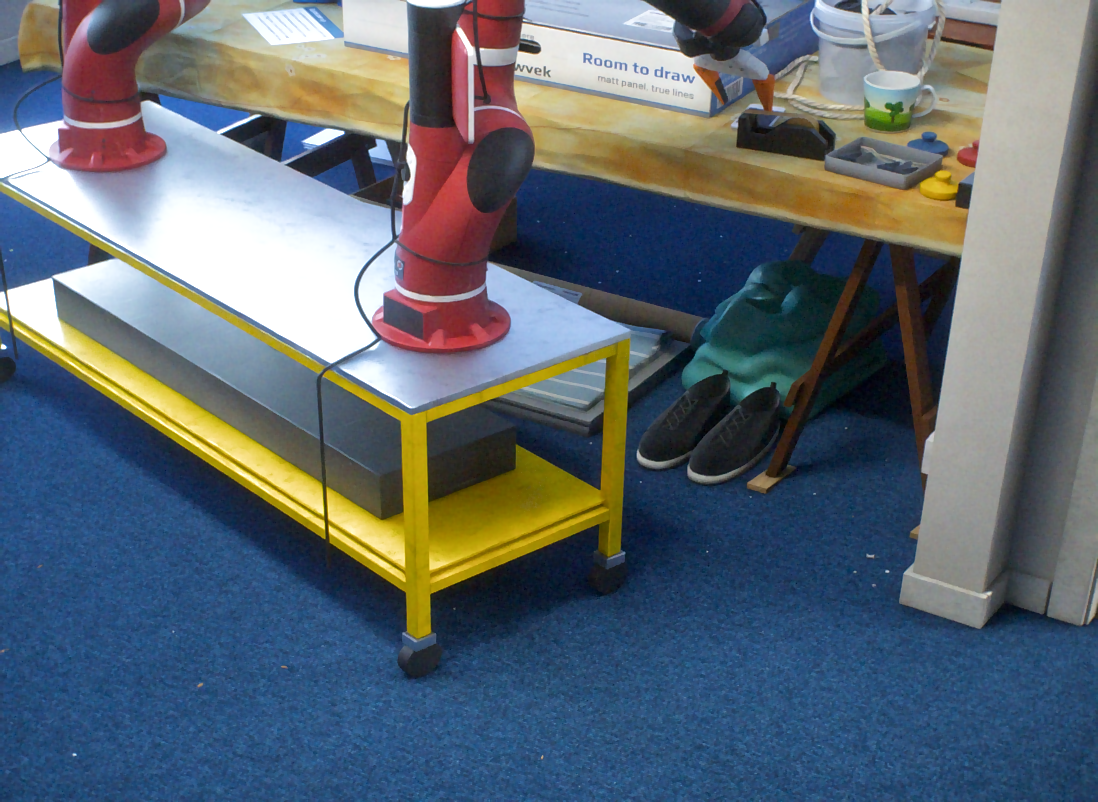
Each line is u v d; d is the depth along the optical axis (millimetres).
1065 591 3470
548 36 3736
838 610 3529
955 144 3565
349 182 5152
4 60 5873
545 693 3314
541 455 3978
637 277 4685
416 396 3065
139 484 3868
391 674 3355
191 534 3718
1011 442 3285
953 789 3115
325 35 4032
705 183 3541
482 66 3179
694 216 4990
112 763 3148
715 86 3565
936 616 3516
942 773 3148
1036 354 3227
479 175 3061
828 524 3770
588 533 3735
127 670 3356
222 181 3775
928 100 3753
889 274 4713
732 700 3303
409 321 3203
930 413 3647
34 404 4134
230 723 3237
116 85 3747
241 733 3216
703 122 3644
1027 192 3035
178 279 3424
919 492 3873
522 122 3126
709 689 3328
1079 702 3308
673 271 4715
